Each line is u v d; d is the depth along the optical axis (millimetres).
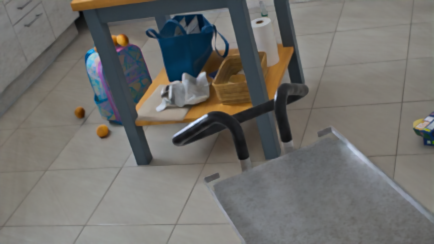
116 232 3157
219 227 3010
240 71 3554
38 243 3228
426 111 3389
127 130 3495
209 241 2947
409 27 4202
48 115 4364
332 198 1508
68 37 5336
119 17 3179
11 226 3406
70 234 3228
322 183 1561
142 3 3109
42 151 3980
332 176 1575
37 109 4478
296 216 1485
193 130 1709
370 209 1447
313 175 1595
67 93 4578
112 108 3971
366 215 1434
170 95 3440
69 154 3875
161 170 3508
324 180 1569
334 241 1391
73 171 3707
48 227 3319
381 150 3203
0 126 4395
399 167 3064
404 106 3474
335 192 1523
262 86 3166
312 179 1583
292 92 1723
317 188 1550
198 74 3741
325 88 3816
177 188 3338
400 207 1430
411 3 4485
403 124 3341
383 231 1382
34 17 4832
